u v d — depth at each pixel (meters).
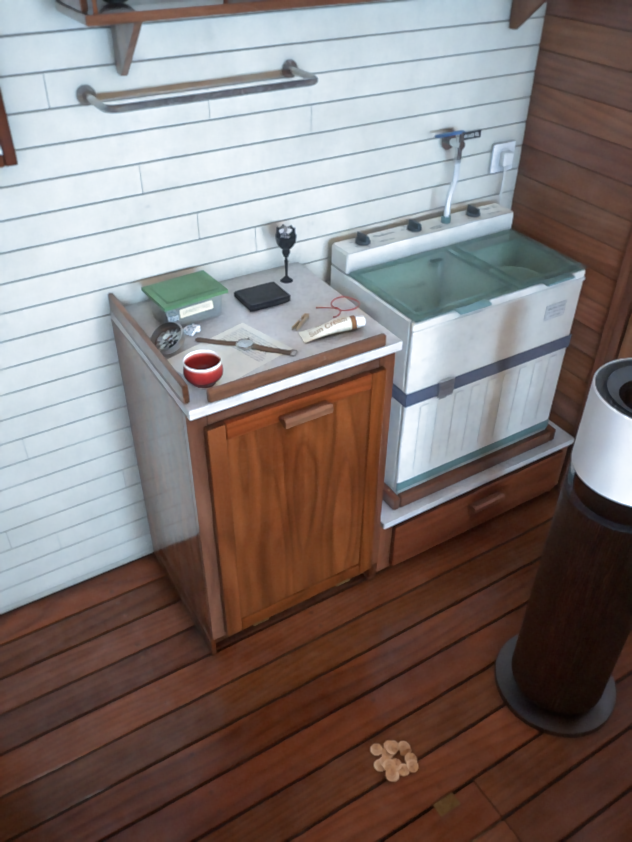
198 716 1.892
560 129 2.094
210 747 1.826
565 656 1.728
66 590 2.210
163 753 1.812
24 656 2.027
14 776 1.763
